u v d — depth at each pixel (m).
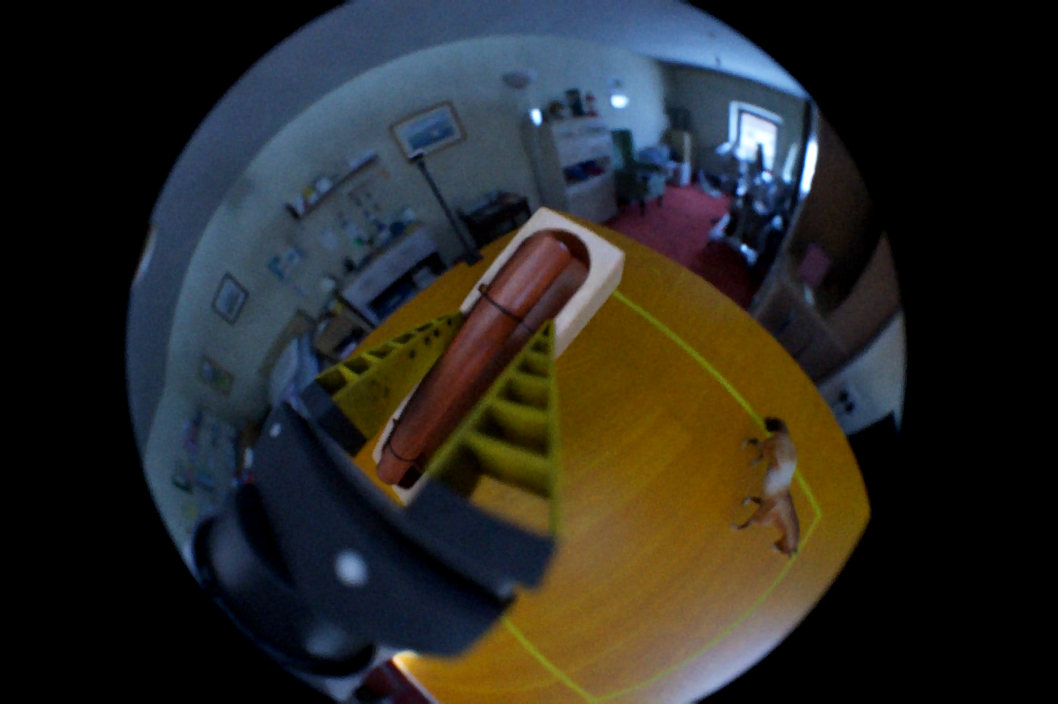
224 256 0.581
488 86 0.954
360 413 0.078
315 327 1.572
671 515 0.233
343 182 1.044
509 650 0.148
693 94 1.003
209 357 0.762
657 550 0.209
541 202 2.060
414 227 1.440
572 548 0.257
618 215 2.159
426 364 0.112
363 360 0.096
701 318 0.377
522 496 0.328
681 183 2.249
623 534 0.245
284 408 0.054
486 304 0.108
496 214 1.596
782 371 0.242
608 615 0.164
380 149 1.027
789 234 0.417
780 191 0.854
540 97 1.181
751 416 0.246
